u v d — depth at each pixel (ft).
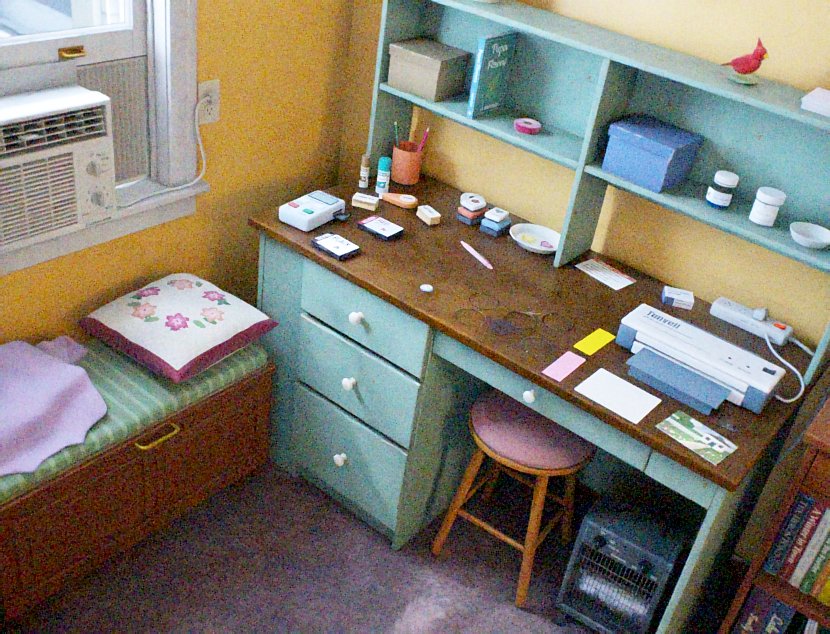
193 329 6.722
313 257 6.797
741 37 6.242
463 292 6.577
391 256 6.892
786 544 6.047
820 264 5.809
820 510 5.820
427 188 8.085
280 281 7.325
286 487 8.084
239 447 7.479
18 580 6.095
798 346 6.597
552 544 7.948
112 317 6.802
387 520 7.441
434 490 7.713
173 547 7.315
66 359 6.675
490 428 6.757
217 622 6.762
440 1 6.887
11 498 5.718
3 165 5.913
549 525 7.329
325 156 8.953
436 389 6.857
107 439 6.192
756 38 6.182
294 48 7.955
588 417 5.789
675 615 6.042
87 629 6.553
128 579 6.982
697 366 5.891
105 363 6.836
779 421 5.740
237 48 7.430
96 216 6.697
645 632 6.842
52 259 6.874
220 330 6.845
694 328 6.161
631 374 5.938
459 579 7.455
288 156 8.514
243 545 7.437
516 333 6.197
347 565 7.413
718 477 5.211
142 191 7.341
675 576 7.829
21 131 5.965
